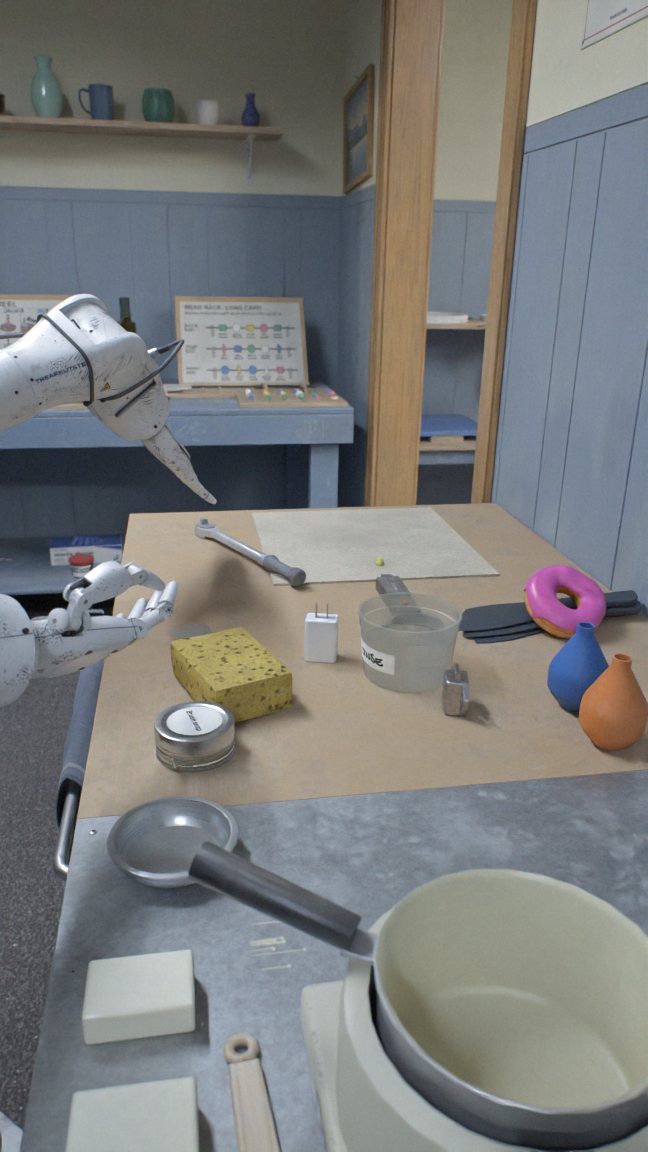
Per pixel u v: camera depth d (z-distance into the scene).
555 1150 0.344
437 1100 0.359
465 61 2.896
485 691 0.910
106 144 2.807
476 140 2.993
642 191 1.078
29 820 2.080
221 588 1.181
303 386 2.744
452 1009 0.478
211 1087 0.469
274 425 2.518
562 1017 0.473
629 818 0.704
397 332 2.479
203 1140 0.441
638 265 1.095
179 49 2.744
